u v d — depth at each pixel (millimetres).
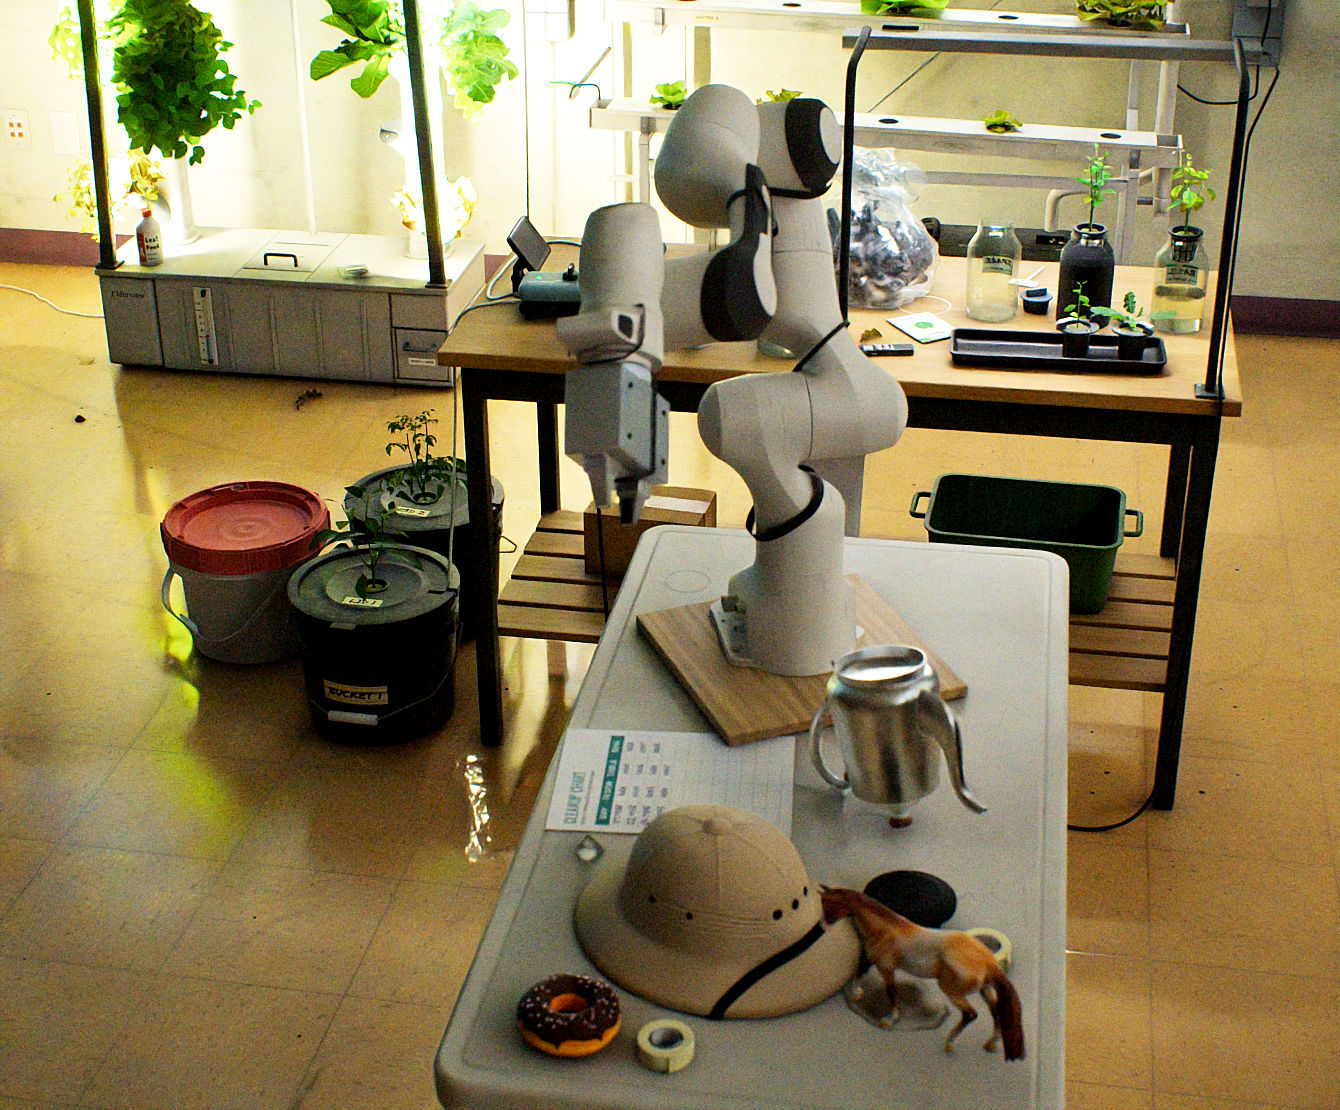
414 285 5352
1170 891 3562
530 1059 2118
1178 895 3552
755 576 2735
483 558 3801
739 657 2755
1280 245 5636
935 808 2496
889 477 4981
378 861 3662
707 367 3527
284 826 3757
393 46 5178
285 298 5426
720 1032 2151
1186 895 3551
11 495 4949
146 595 4513
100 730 4043
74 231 6285
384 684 3915
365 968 3406
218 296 5459
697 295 2228
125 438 5224
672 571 3023
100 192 5400
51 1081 3180
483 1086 2086
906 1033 2146
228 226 6184
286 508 4339
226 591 4171
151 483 4997
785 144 2534
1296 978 3358
